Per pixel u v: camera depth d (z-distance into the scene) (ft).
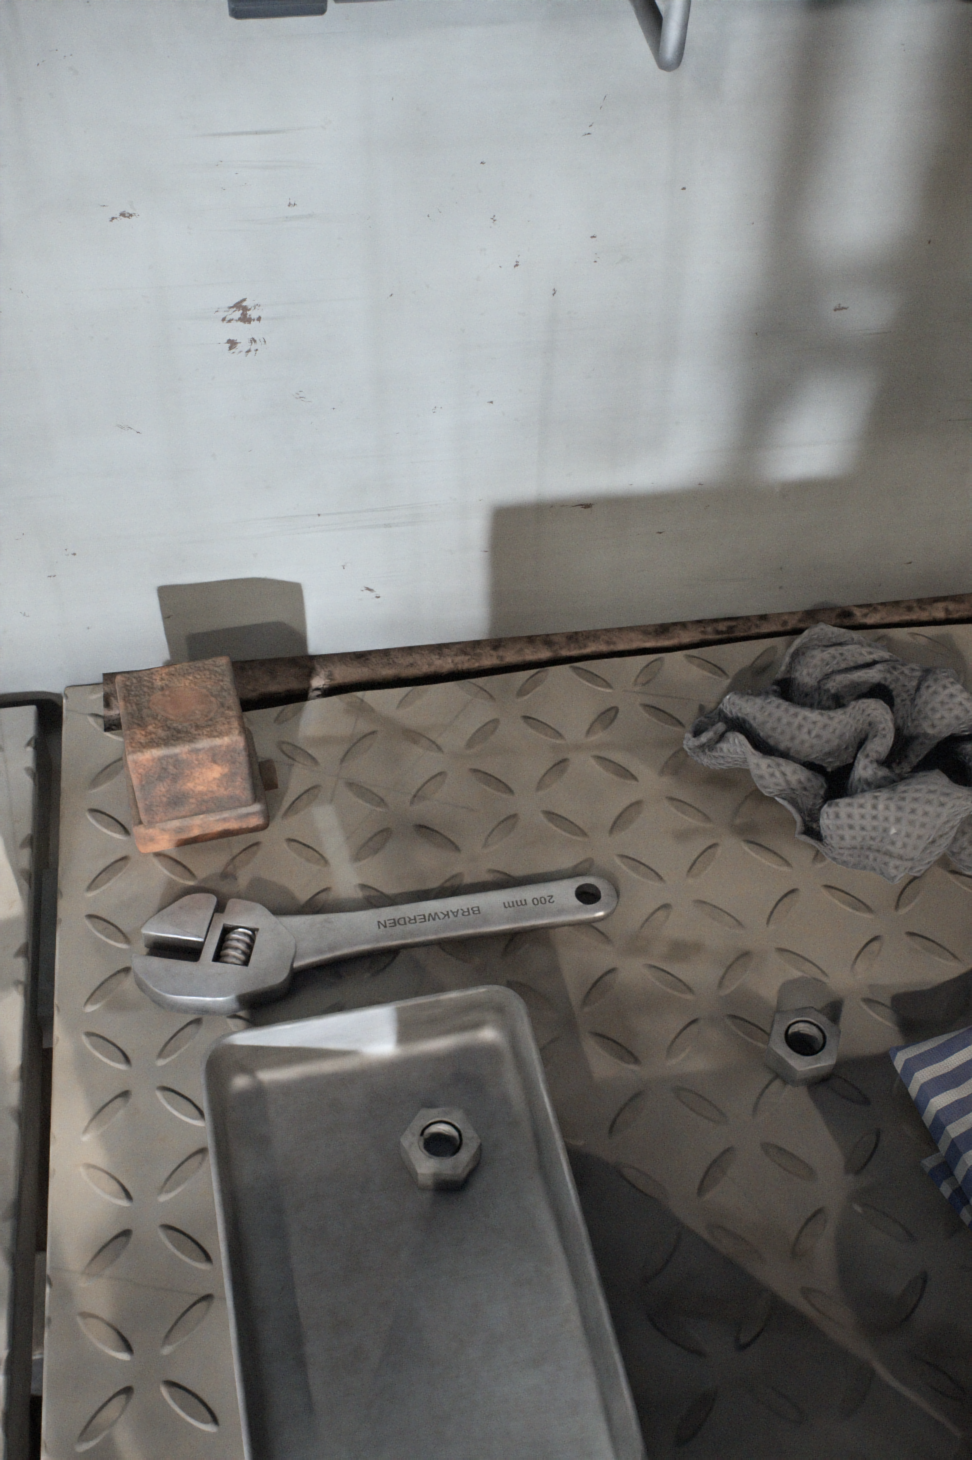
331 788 2.503
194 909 2.296
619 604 2.690
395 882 2.391
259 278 2.131
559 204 2.118
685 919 2.360
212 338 2.188
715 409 2.414
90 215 2.027
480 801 2.493
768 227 2.194
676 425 2.425
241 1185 2.057
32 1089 2.240
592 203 2.125
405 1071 2.173
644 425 2.415
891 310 2.329
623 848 2.441
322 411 2.305
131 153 1.975
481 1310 1.965
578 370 2.321
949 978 2.305
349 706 2.610
